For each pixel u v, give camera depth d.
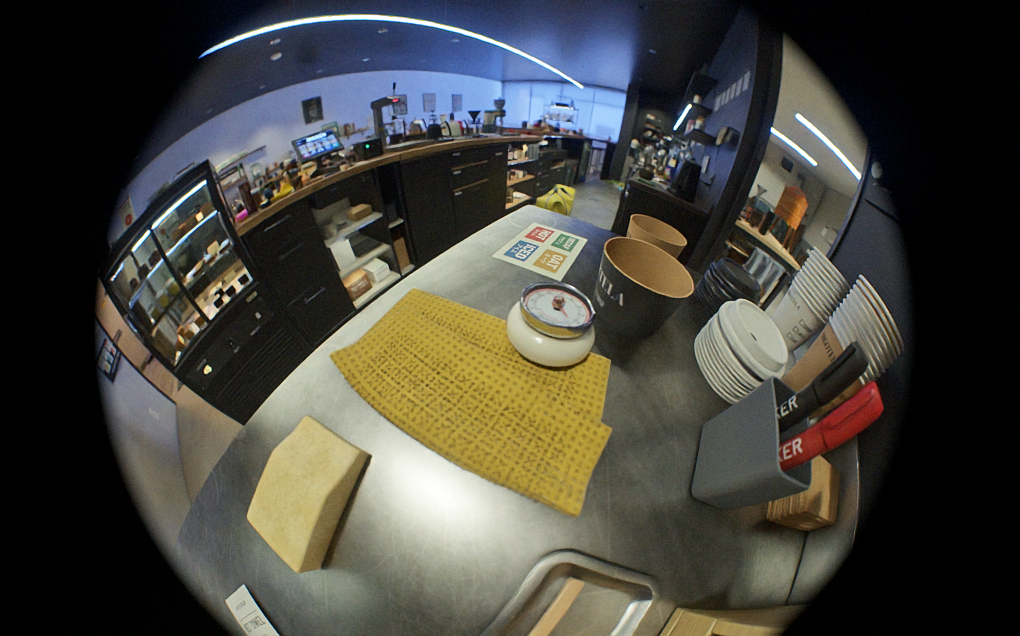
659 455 0.125
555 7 0.675
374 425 0.133
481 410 0.141
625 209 1.092
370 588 0.065
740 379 0.132
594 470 0.122
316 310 1.037
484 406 0.143
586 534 0.097
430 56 1.995
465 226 1.855
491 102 4.756
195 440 0.559
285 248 0.741
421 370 0.157
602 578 0.074
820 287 0.100
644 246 0.200
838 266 0.098
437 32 1.185
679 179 0.804
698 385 0.160
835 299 0.082
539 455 0.123
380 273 1.437
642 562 0.080
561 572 0.080
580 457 0.122
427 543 0.091
